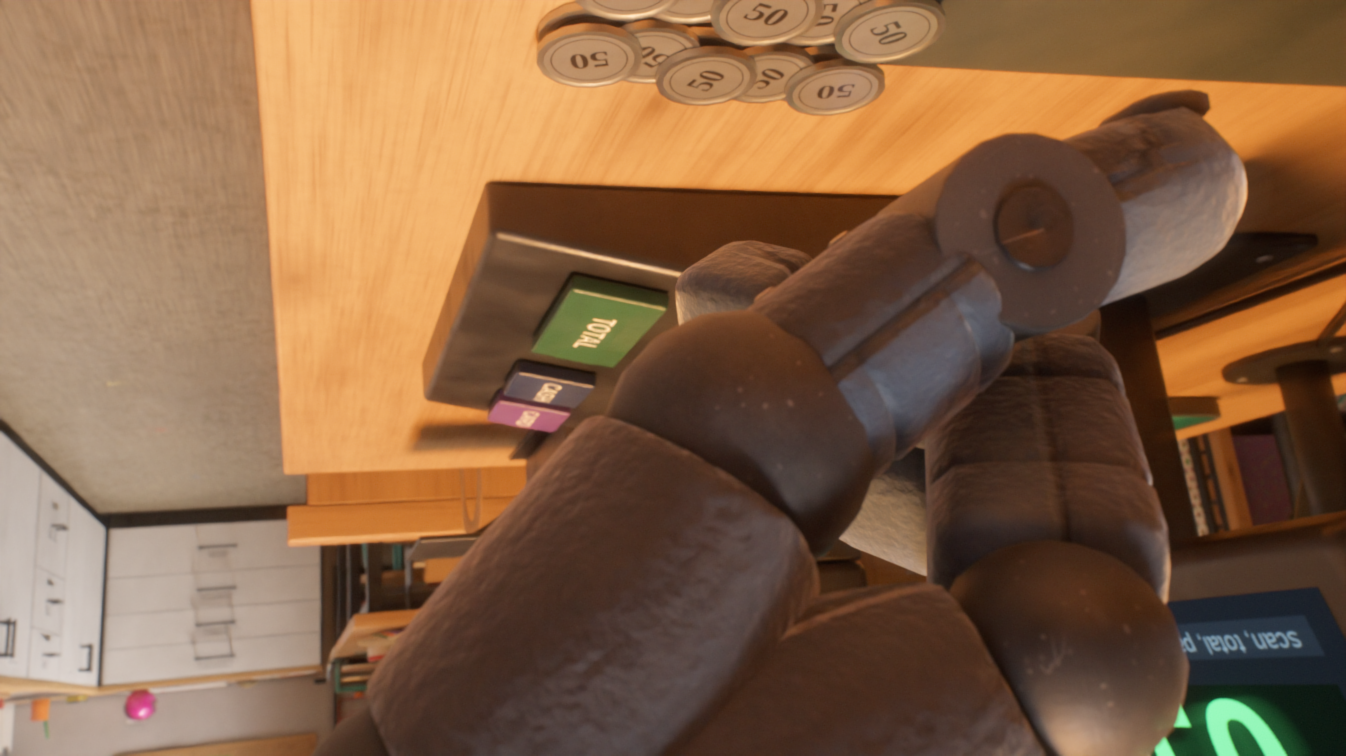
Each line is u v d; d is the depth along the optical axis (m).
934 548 0.098
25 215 2.553
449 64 0.316
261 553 6.249
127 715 6.045
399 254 0.447
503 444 0.814
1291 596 0.378
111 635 5.960
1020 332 0.098
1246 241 0.508
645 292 0.409
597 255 0.392
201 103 2.142
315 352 0.563
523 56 0.315
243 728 6.490
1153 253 0.103
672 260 0.398
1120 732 0.085
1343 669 0.370
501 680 0.080
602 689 0.079
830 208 0.421
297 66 0.312
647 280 0.405
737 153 0.385
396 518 1.232
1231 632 0.405
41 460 4.833
